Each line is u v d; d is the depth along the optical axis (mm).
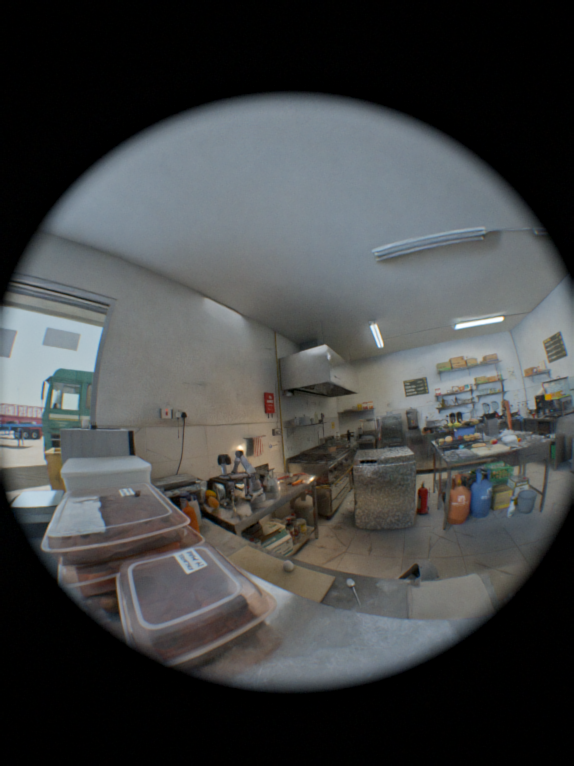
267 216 1030
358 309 2455
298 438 3122
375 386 4560
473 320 2422
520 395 2387
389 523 1692
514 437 1216
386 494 1774
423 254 1306
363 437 4023
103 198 430
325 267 1644
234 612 127
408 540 1398
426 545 1213
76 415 3365
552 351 1268
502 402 1661
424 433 3396
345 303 2308
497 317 2107
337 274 1748
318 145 482
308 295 2119
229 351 2118
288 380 2784
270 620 146
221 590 167
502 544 678
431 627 76
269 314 2489
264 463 2320
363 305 2349
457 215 748
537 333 1598
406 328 3023
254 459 2185
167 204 726
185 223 937
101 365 947
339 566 1270
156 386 1337
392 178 636
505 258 926
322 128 364
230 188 747
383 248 1299
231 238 1193
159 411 1332
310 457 2908
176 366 1523
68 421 3108
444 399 3462
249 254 1405
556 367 1221
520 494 983
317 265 1615
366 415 4621
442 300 2036
